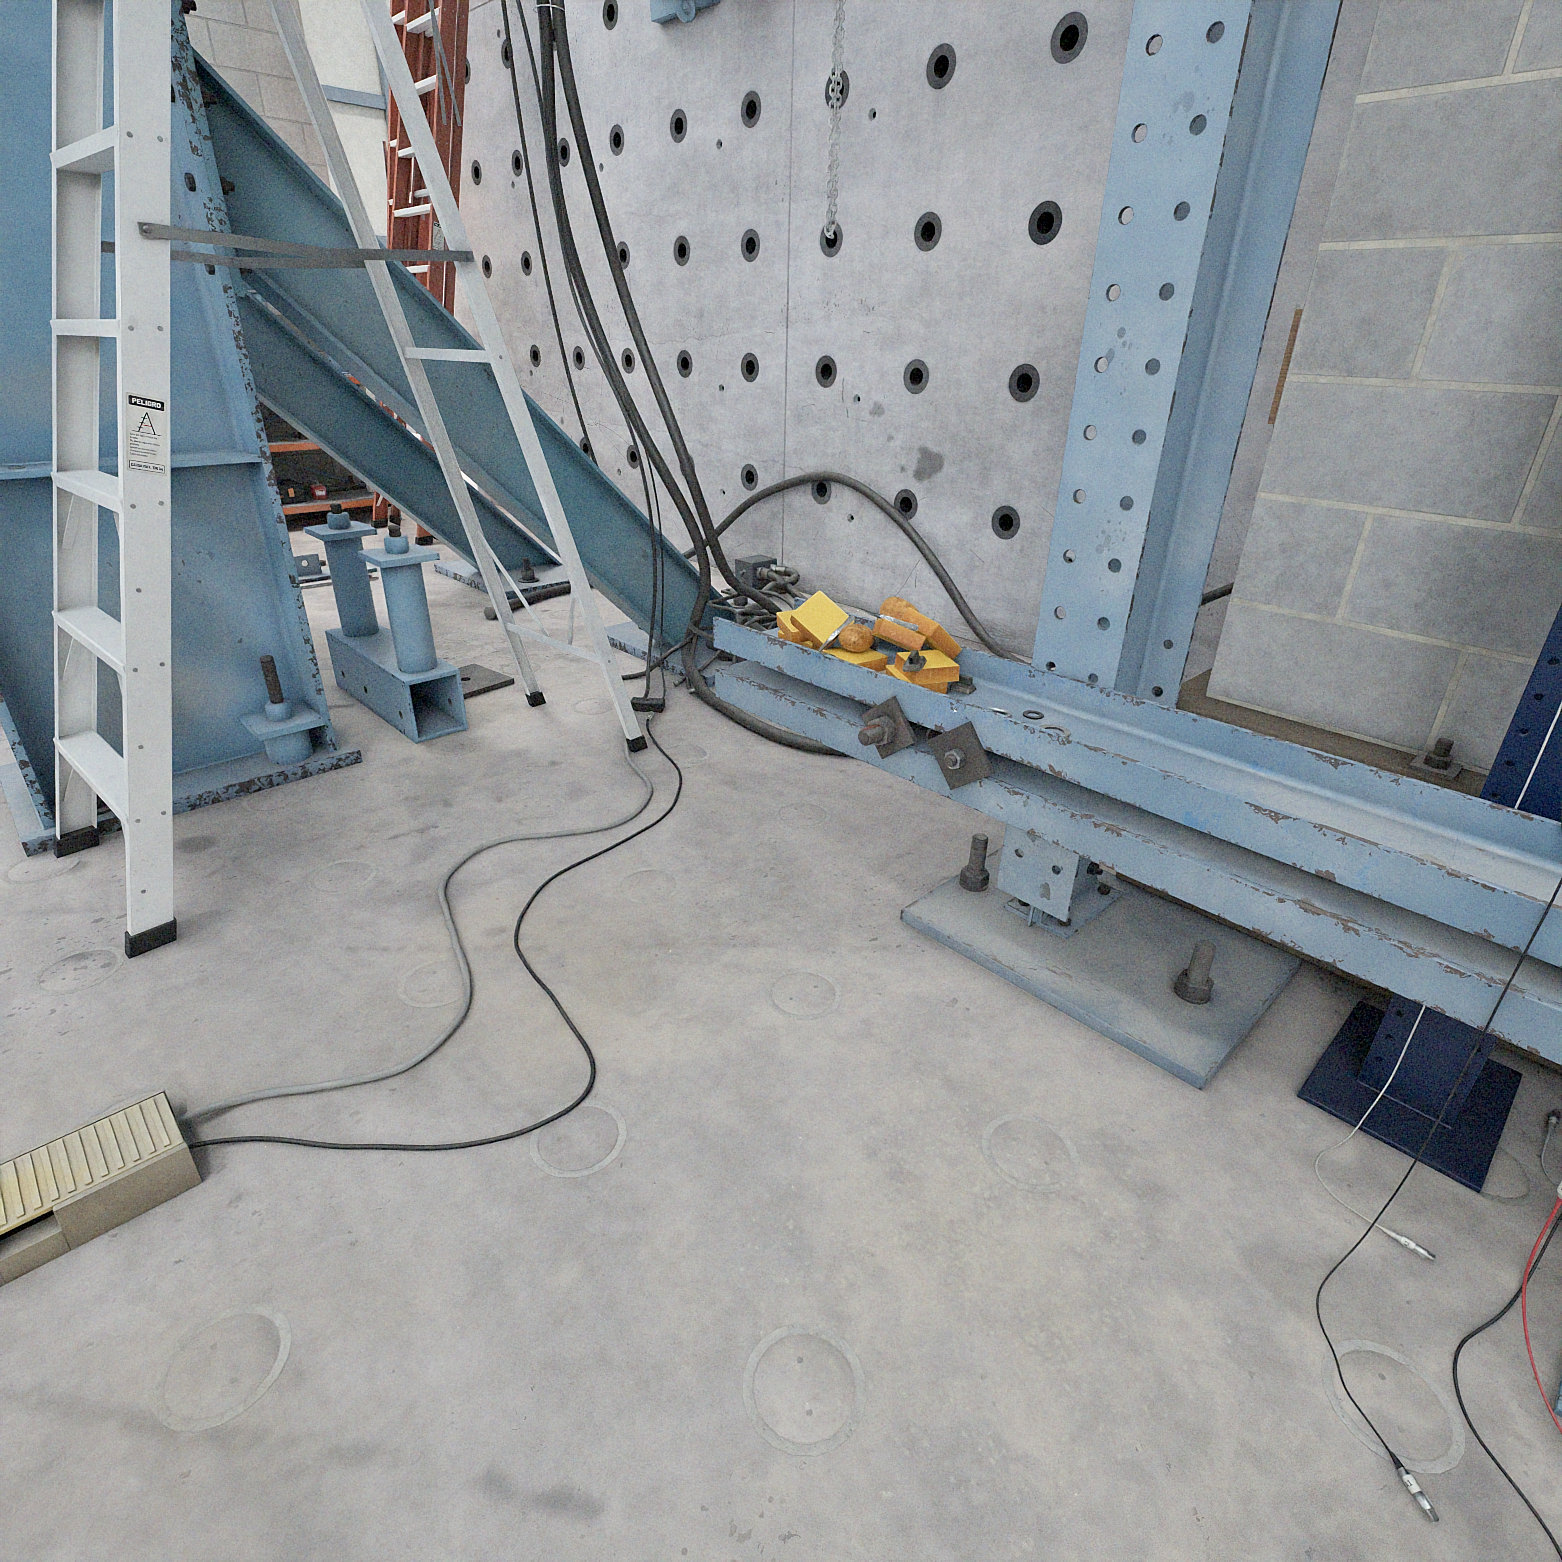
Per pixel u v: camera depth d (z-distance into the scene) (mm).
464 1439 985
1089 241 2866
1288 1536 918
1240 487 2761
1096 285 1334
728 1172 1311
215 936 1791
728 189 3901
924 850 2155
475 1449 976
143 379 1501
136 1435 979
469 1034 1557
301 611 2307
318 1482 944
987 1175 1316
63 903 1880
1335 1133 1399
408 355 2210
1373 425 1463
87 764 1853
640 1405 1021
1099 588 1478
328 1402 1016
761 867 2070
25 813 2143
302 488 5356
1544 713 1159
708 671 3156
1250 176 1394
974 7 2904
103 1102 1401
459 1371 1050
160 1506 920
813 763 2583
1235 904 1205
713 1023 1596
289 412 3532
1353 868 1080
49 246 1841
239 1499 928
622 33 4079
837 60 3100
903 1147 1359
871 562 3951
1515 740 1190
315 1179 1284
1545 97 1207
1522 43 1207
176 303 2019
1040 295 3037
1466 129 1274
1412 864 1031
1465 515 1411
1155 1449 990
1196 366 1493
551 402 5430
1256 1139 1385
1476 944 1072
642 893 1962
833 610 1794
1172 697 1750
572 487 2884
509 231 5210
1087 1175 1319
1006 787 1430
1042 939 1793
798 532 4226
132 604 1574
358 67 13861
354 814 2254
